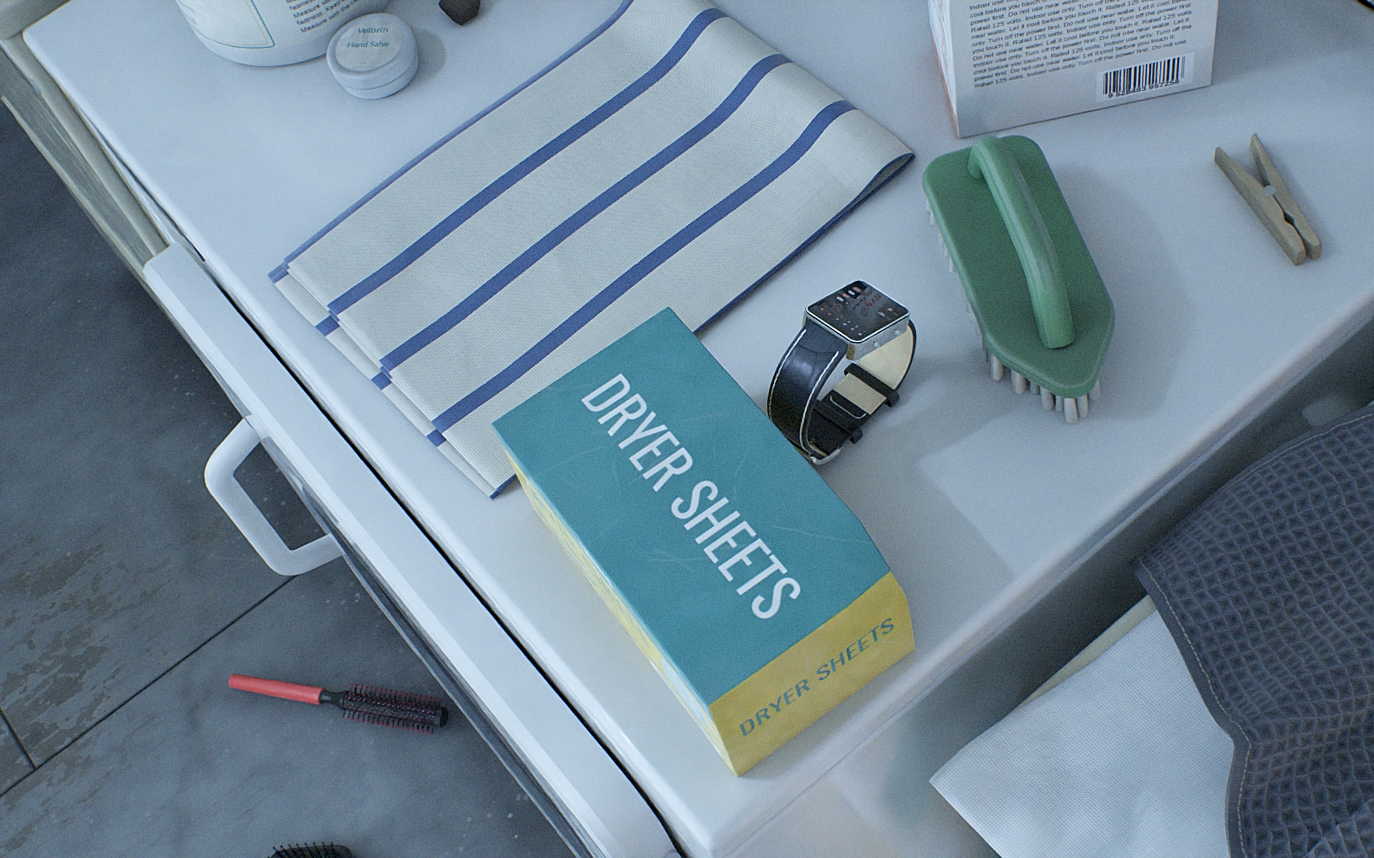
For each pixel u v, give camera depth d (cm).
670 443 75.7
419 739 181.1
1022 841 73.1
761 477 74.1
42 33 107.9
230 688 187.9
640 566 72.8
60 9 108.8
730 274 88.8
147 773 184.3
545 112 96.5
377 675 185.8
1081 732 75.2
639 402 77.1
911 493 81.1
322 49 102.1
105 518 202.4
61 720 189.4
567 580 81.8
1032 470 80.7
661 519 73.8
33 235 227.8
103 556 199.6
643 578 72.5
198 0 99.1
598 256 90.8
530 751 91.1
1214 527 79.5
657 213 91.6
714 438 75.5
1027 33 85.9
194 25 102.4
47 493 205.6
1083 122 90.8
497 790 176.7
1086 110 90.9
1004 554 78.7
